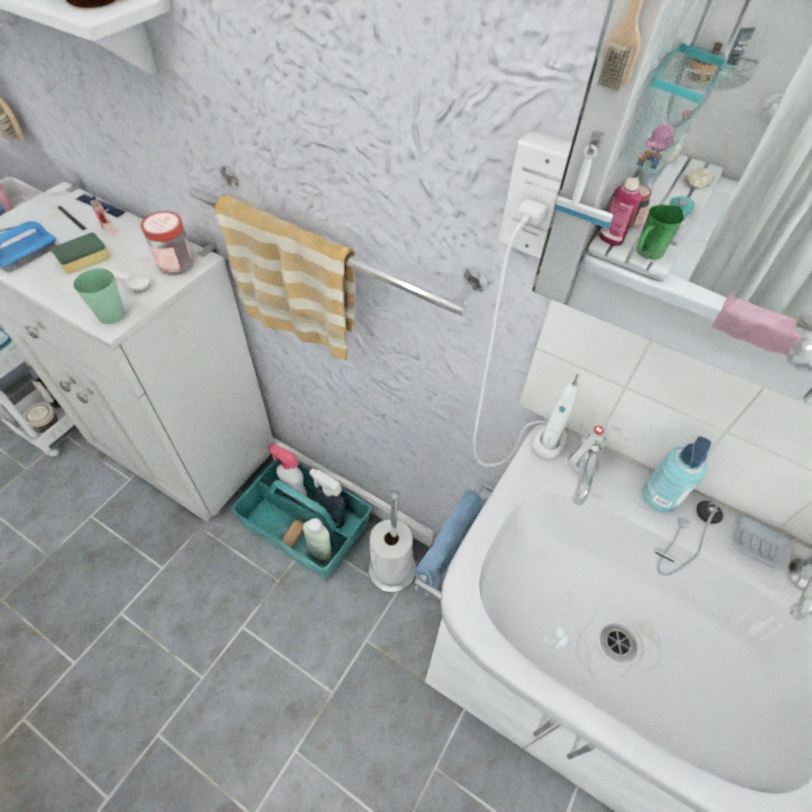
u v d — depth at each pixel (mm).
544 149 667
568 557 1015
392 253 969
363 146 849
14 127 1314
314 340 1126
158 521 1738
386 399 1299
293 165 955
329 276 950
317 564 1666
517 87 669
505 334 954
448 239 882
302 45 789
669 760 717
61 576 1627
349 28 734
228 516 1754
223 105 949
